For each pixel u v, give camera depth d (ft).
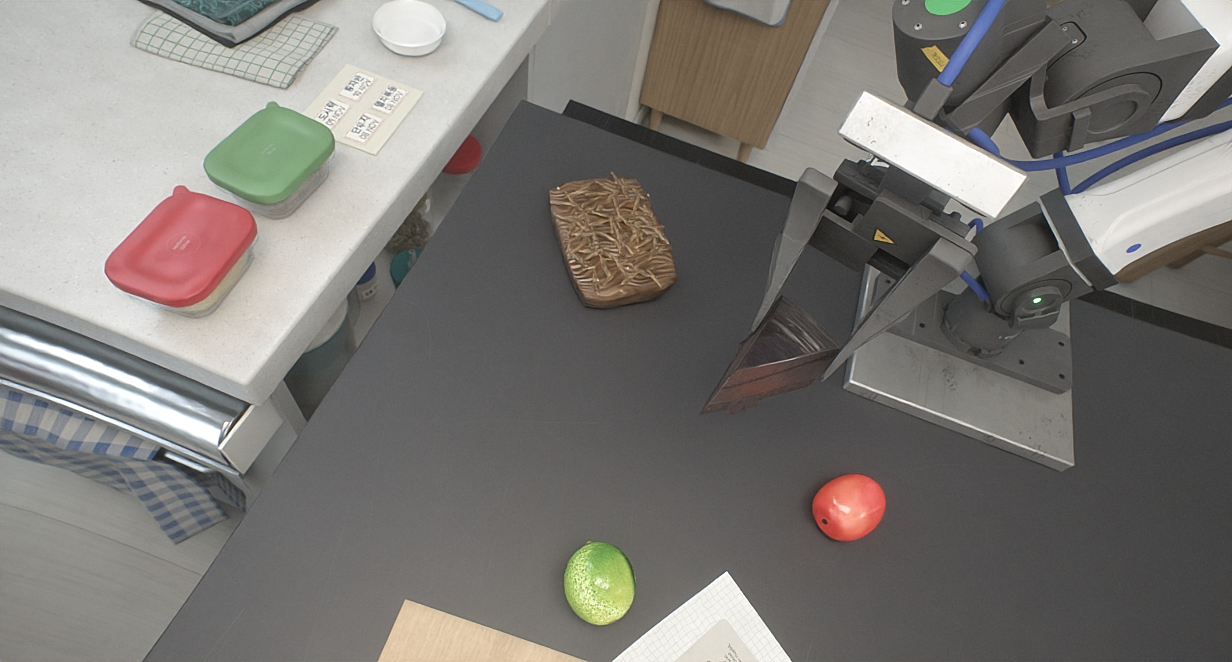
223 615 1.662
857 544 1.980
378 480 1.873
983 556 2.020
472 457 1.942
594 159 2.610
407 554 1.787
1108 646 1.944
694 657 1.759
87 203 2.222
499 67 2.879
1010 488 2.147
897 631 1.873
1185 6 1.356
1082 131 1.378
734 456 2.062
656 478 1.990
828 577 1.919
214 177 2.134
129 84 2.496
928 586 1.949
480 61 2.840
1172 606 2.034
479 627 1.712
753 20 5.431
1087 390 2.386
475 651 1.684
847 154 7.116
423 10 2.847
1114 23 1.366
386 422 1.959
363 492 1.851
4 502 4.357
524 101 2.712
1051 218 1.914
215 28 2.632
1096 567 2.057
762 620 1.834
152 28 2.609
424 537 1.814
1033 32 1.281
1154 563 2.093
